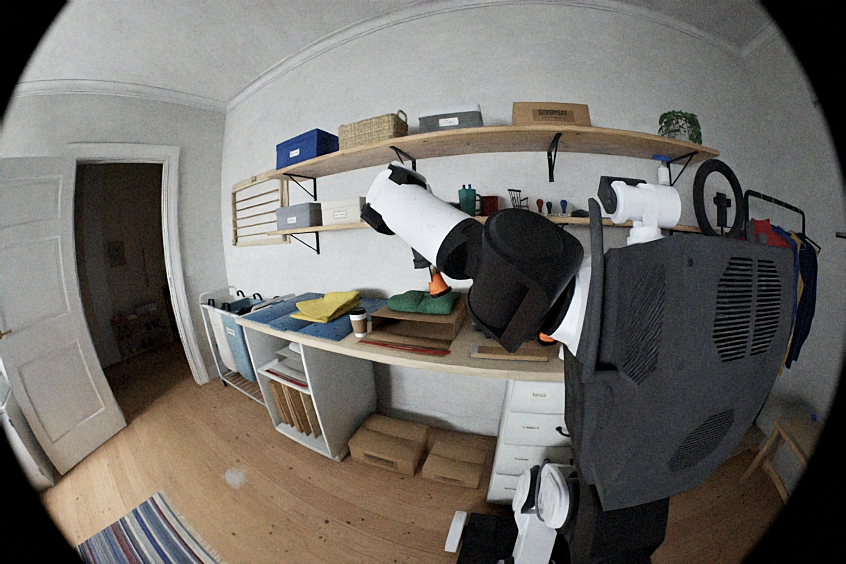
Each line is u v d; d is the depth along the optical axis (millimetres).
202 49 856
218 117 1709
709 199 669
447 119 885
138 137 997
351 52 1233
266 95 1546
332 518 773
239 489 804
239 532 543
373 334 942
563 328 258
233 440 1159
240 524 591
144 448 743
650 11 452
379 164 1290
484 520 607
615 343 202
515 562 354
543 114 736
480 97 1053
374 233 1391
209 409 1393
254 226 1778
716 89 437
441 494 944
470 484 955
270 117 1556
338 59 1273
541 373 610
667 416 102
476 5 896
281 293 1770
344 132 1058
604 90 808
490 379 1295
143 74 711
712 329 88
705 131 584
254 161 1681
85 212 1131
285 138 1525
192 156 1558
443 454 1132
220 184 1909
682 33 411
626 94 762
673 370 99
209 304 1610
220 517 580
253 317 1095
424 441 1244
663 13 399
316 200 1496
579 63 817
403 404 1540
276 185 1617
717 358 83
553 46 841
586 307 225
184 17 497
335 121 1359
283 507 778
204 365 1739
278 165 1233
